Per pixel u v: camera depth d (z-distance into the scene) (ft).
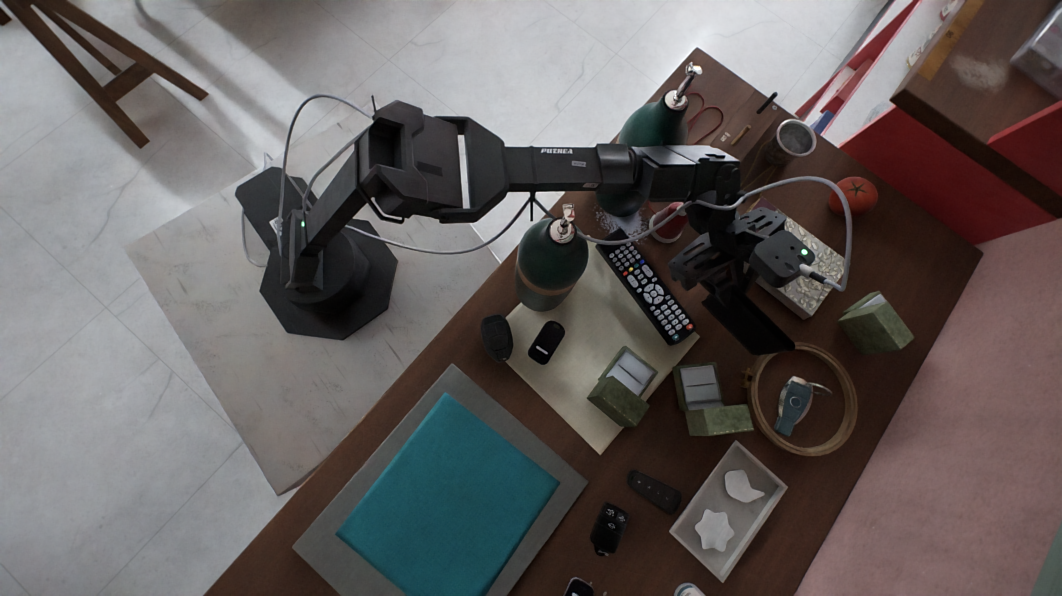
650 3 5.874
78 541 3.968
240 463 4.212
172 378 4.349
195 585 3.951
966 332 2.158
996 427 1.713
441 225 2.526
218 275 2.370
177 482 4.136
